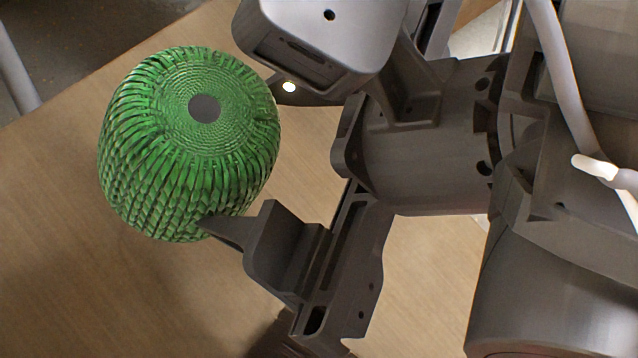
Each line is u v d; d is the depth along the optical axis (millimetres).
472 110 359
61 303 566
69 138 612
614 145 308
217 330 559
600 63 268
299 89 480
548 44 259
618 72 268
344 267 389
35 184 599
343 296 387
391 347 554
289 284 389
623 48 264
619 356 295
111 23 1624
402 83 373
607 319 298
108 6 1638
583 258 298
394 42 346
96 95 625
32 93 1357
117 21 1626
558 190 304
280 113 619
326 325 379
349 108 399
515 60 296
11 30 1619
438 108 368
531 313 303
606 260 295
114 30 1618
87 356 553
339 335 384
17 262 577
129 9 1636
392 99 368
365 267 396
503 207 322
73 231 585
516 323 305
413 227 586
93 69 1586
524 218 309
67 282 572
